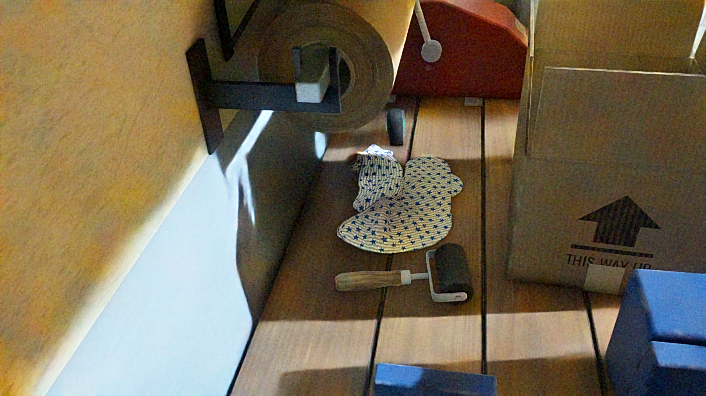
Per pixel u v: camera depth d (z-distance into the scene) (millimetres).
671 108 669
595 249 822
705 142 689
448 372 684
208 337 690
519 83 1328
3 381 371
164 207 564
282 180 947
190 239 625
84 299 449
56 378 422
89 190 446
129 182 500
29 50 375
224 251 722
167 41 549
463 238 978
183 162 597
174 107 571
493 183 1098
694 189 732
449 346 801
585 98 685
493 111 1317
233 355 777
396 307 862
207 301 680
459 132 1252
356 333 826
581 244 823
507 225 999
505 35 1269
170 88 560
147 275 540
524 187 790
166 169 563
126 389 517
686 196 740
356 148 1219
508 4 1867
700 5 933
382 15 629
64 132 413
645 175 738
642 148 714
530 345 796
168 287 583
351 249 969
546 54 1029
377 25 603
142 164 519
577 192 776
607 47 998
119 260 493
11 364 377
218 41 663
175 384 612
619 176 747
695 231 767
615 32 983
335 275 921
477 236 980
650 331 611
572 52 1017
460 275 842
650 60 993
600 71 658
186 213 611
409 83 1374
